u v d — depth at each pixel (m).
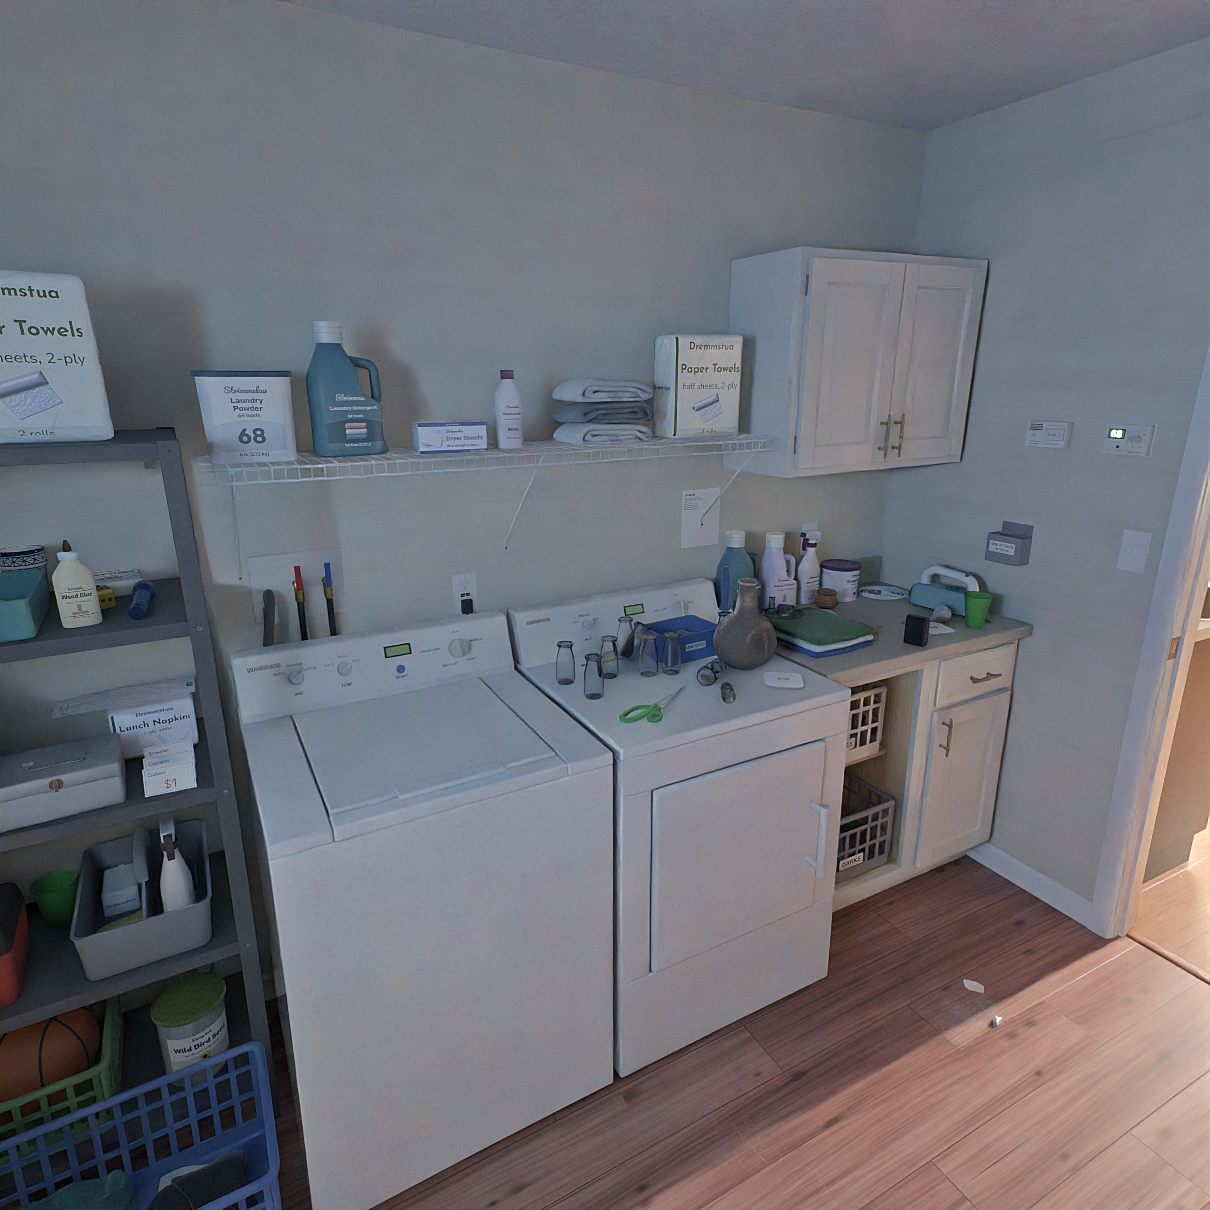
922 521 2.808
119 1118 1.669
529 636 2.136
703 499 2.524
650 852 1.782
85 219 1.605
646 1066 1.988
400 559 2.086
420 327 1.963
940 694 2.381
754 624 2.043
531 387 2.144
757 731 1.853
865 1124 1.846
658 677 2.056
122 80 1.583
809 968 2.183
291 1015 1.444
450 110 1.878
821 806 1.946
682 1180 1.721
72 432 1.411
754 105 2.263
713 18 1.742
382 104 1.806
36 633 1.436
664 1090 1.925
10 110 1.518
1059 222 2.268
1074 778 2.457
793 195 2.402
